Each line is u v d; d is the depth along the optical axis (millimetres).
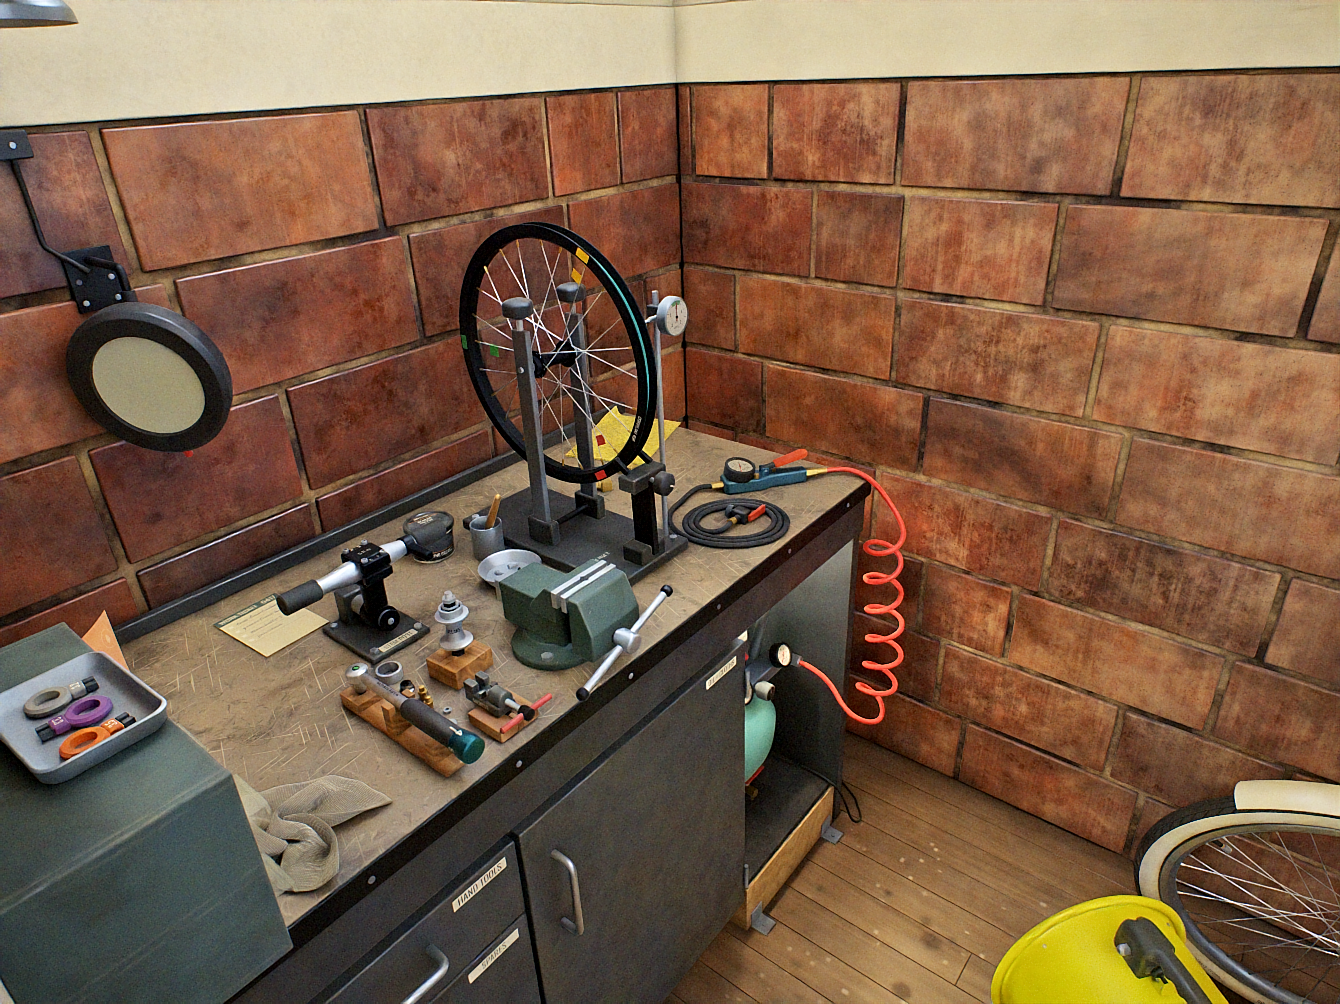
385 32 1379
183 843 553
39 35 1042
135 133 1150
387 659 1234
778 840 1883
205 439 1184
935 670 2108
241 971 615
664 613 1312
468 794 1007
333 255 1412
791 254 1926
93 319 1065
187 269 1252
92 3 1074
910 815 2109
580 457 1518
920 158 1669
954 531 1929
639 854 1379
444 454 1698
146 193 1178
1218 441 1527
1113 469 1659
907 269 1769
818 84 1747
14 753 567
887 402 1912
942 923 1844
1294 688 1600
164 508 1305
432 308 1590
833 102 1735
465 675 1171
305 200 1352
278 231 1332
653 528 1382
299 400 1431
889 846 2028
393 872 943
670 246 2076
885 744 2303
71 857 510
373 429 1557
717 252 2049
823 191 1823
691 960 1643
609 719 1212
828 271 1884
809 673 1971
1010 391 1729
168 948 564
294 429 1447
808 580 1867
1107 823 1963
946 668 2084
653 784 1357
